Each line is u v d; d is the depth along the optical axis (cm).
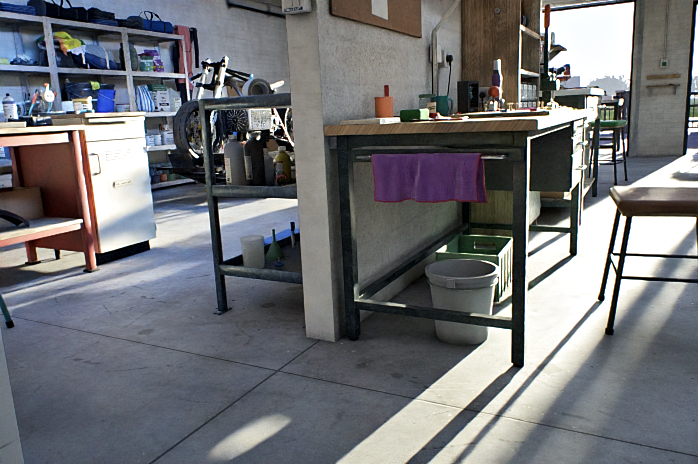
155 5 701.4
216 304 249.0
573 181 261.8
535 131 174.4
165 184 670.2
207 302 252.3
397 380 171.2
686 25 752.3
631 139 799.5
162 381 177.7
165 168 535.3
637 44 773.7
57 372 187.7
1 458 112.6
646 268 272.4
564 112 220.1
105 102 609.6
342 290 205.2
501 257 234.7
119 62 658.4
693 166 661.1
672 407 149.2
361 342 200.6
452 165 164.2
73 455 140.1
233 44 835.2
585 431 140.2
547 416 147.7
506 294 244.4
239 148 227.2
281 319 226.9
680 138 780.5
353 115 205.9
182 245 369.5
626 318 211.3
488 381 167.9
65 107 552.5
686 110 784.0
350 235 194.0
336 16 191.3
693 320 206.5
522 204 165.2
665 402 151.8
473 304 189.3
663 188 209.3
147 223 349.7
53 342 213.9
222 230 412.8
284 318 227.9
